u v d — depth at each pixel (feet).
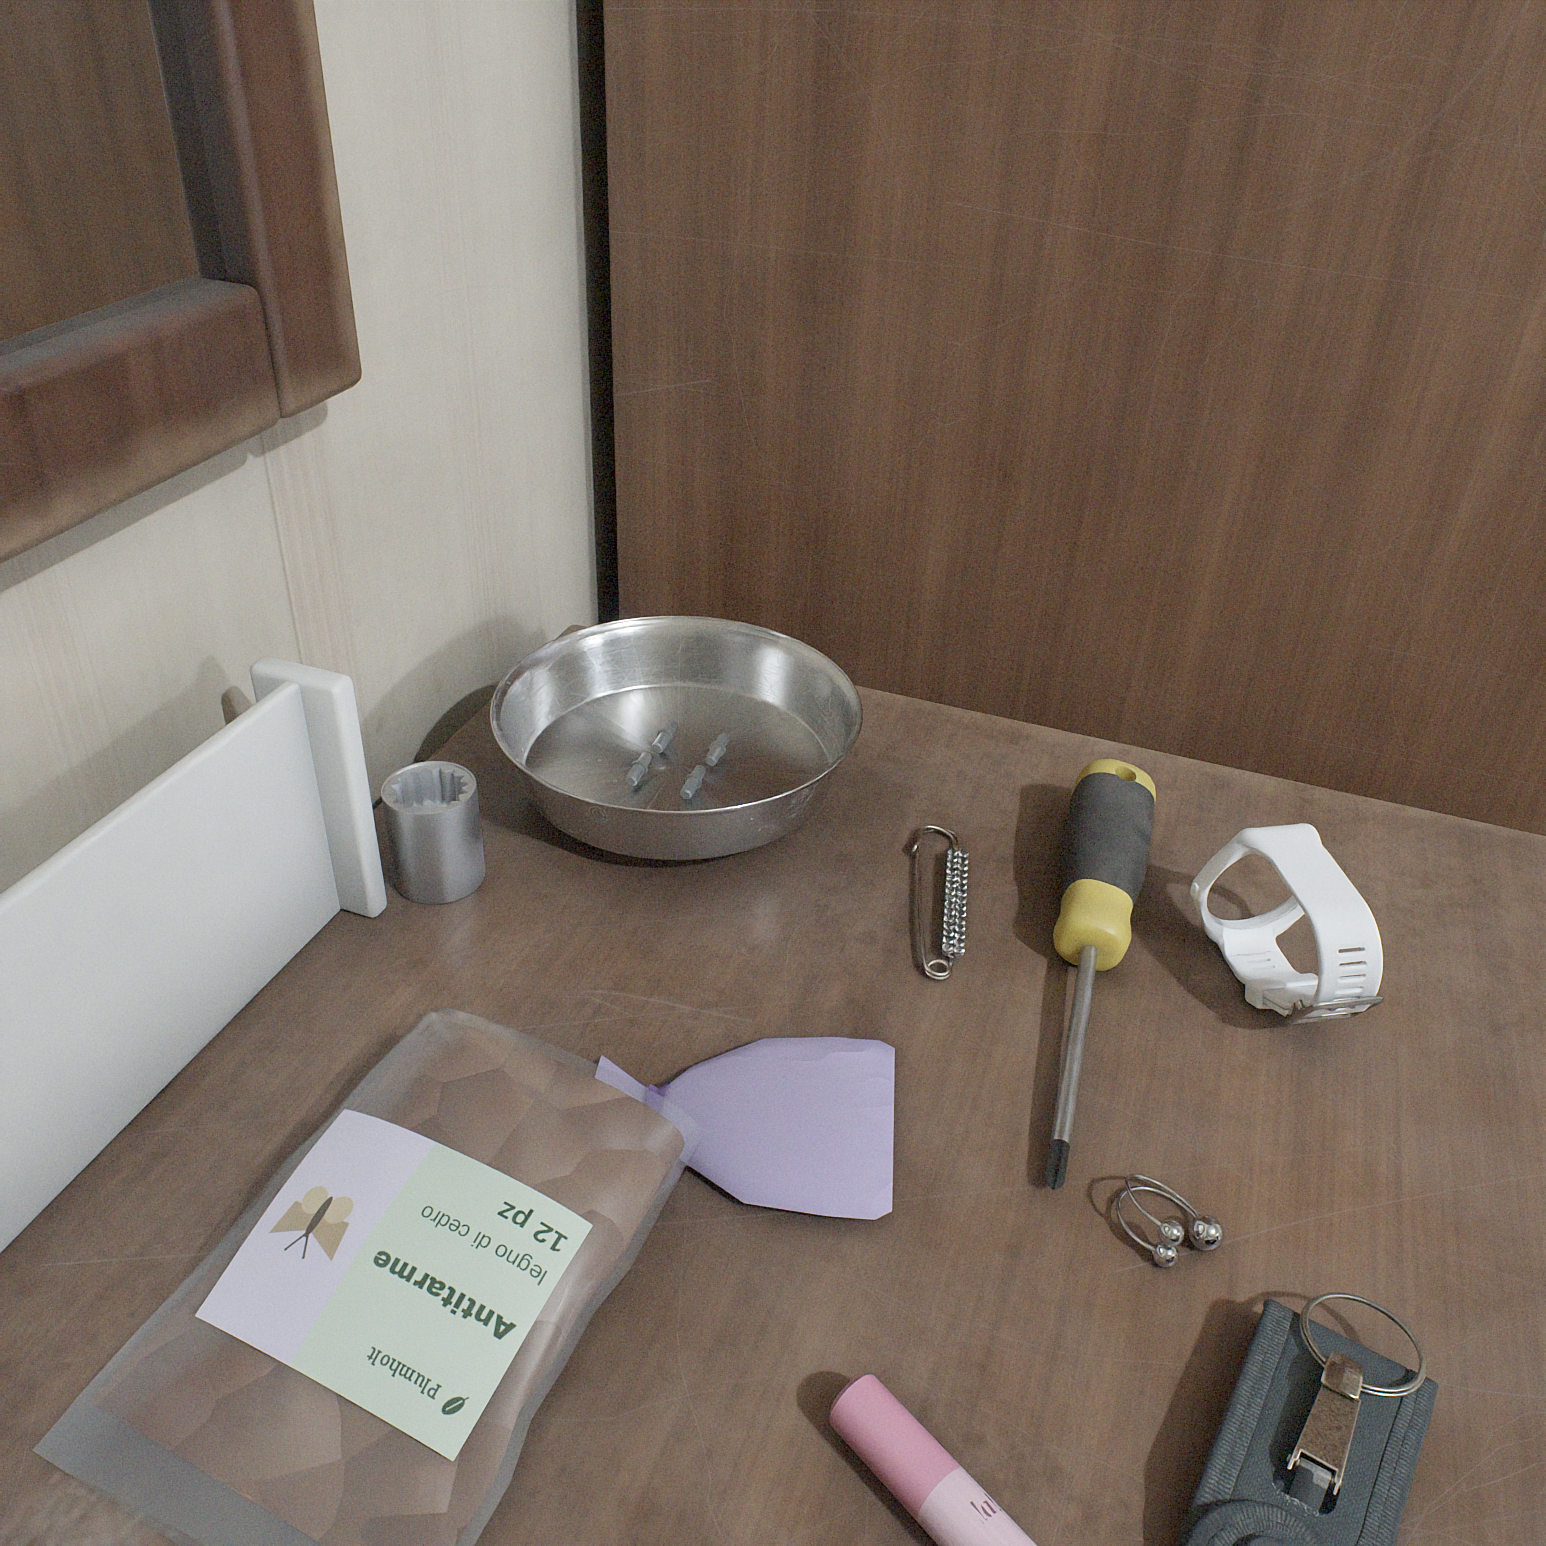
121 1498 1.041
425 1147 1.206
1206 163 1.739
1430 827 1.853
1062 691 2.208
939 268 1.926
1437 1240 1.288
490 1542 1.027
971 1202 1.305
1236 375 1.860
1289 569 1.974
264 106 1.284
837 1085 1.375
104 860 1.227
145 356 1.215
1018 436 2.013
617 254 2.086
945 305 1.950
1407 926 1.675
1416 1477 1.095
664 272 2.074
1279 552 1.966
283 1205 1.188
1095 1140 1.375
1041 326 1.918
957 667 2.254
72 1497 1.042
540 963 1.561
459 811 1.586
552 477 2.214
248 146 1.279
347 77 1.524
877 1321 1.195
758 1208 1.290
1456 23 1.573
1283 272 1.773
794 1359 1.162
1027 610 2.155
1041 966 1.589
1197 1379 1.160
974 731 2.014
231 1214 1.262
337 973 1.535
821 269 1.986
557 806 1.664
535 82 1.896
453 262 1.806
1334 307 1.774
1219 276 1.803
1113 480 1.997
